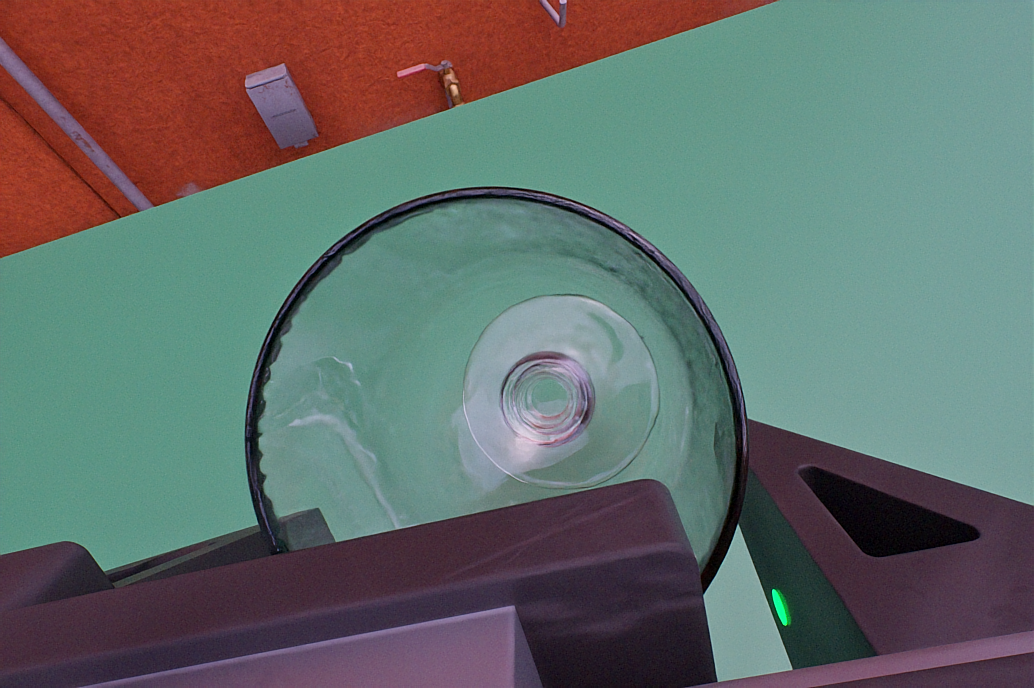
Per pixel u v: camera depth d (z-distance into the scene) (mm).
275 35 903
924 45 393
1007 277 285
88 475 310
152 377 341
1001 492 232
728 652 217
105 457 314
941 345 271
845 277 300
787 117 376
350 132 1068
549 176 382
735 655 216
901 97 369
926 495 65
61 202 1007
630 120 400
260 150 1042
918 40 397
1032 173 318
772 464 78
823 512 67
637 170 371
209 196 432
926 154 338
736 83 404
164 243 409
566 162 387
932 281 290
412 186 399
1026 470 235
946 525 62
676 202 350
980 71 370
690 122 389
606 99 418
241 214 413
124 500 297
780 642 216
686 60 428
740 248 322
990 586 53
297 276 368
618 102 414
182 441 312
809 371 274
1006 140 334
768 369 278
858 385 266
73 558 54
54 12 798
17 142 912
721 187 350
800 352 281
